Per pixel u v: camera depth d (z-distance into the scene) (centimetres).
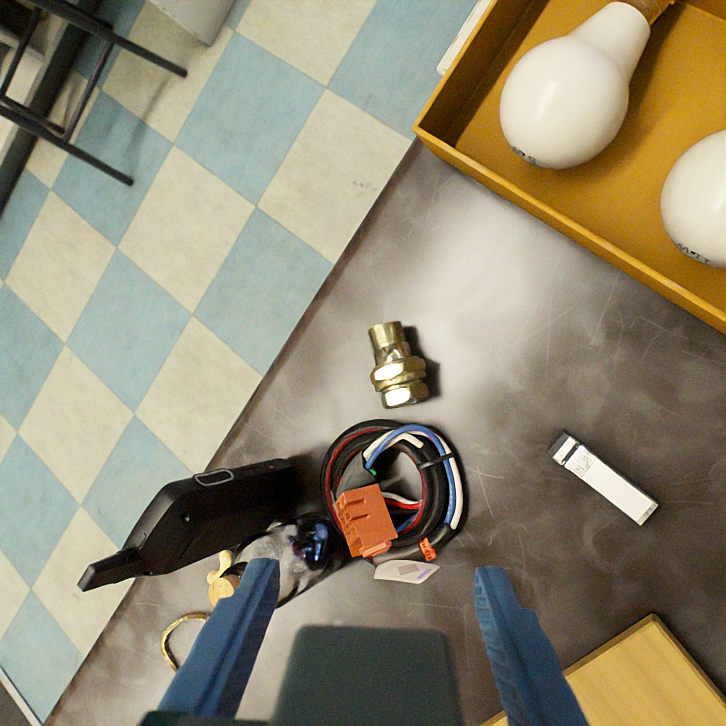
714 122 30.2
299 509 39.4
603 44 28.3
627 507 30.9
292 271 138.9
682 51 30.9
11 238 175.8
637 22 28.8
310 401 39.2
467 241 35.4
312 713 10.0
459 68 32.3
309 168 137.7
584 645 32.4
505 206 34.6
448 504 35.5
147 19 157.5
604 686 30.6
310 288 136.9
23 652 170.1
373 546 33.5
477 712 34.6
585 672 31.0
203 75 150.0
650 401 31.4
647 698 29.8
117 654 45.1
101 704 45.6
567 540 32.9
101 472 160.2
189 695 15.4
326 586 38.5
